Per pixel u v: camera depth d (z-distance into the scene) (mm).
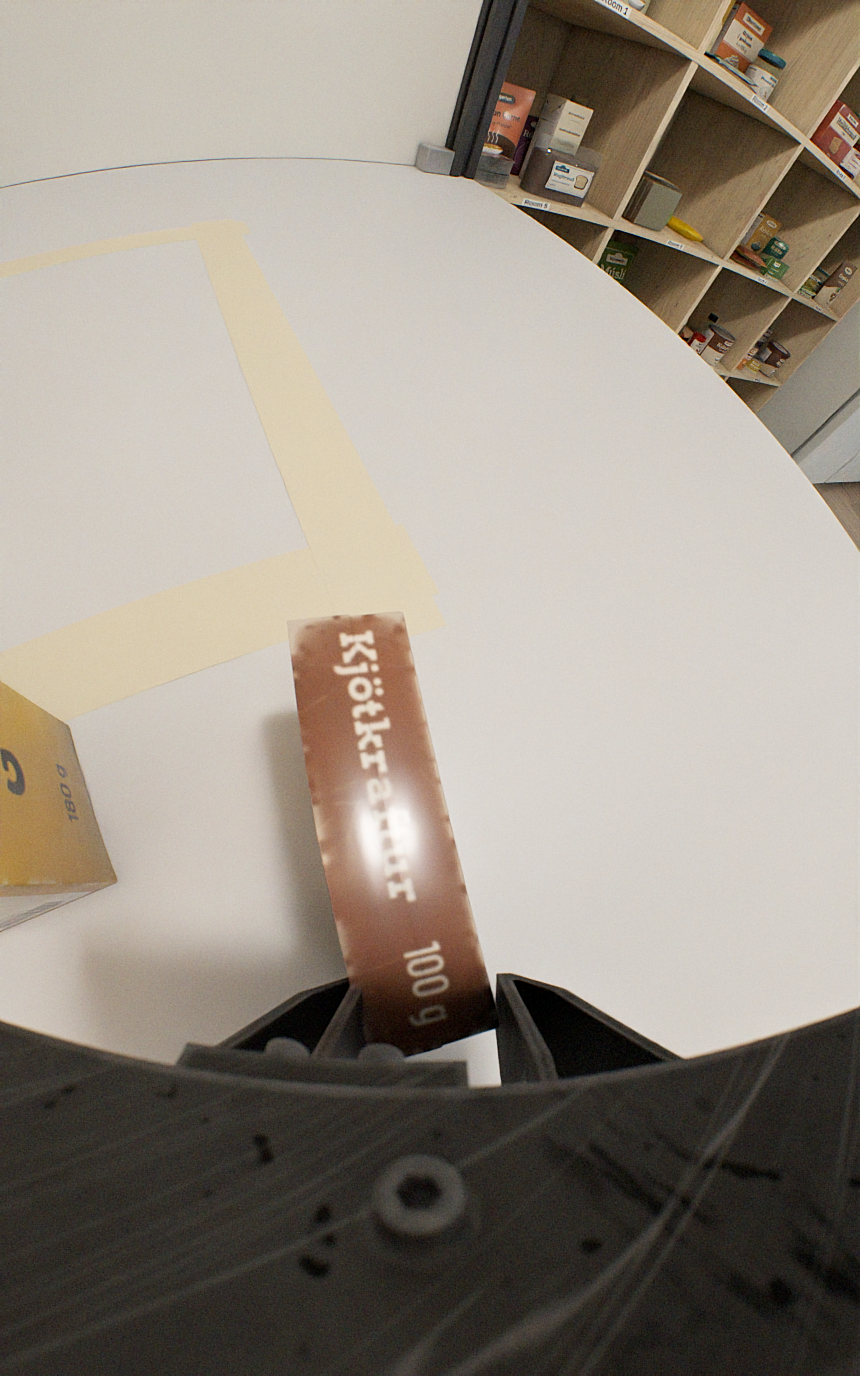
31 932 106
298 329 229
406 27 267
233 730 147
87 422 173
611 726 184
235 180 320
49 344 184
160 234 250
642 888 163
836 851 195
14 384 170
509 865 155
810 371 1441
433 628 178
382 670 101
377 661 101
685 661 207
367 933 81
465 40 294
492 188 594
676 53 389
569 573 206
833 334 1283
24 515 150
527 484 221
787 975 165
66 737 125
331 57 279
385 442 208
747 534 261
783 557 266
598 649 196
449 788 159
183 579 160
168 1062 105
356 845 86
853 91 535
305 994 72
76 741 131
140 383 188
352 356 229
